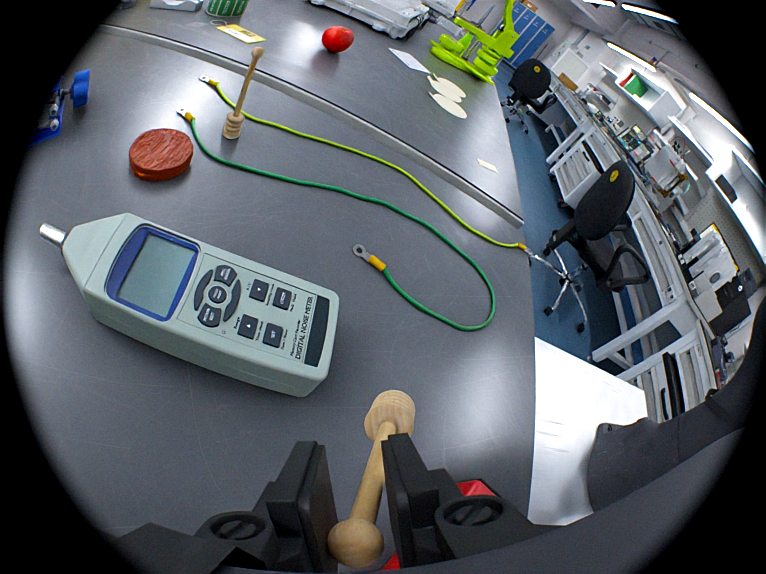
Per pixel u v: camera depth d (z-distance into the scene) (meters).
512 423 0.315
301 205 0.333
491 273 0.423
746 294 1.269
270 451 0.205
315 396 0.243
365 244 0.346
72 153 0.218
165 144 0.267
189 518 0.151
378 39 0.773
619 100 3.760
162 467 0.161
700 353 1.196
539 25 6.386
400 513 0.051
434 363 0.310
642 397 0.548
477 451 0.280
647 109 2.741
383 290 0.326
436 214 0.432
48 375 0.138
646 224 1.924
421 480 0.055
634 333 1.716
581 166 2.916
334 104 0.469
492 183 0.565
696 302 1.373
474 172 0.553
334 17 0.754
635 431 0.356
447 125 0.613
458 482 0.243
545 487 0.327
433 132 0.564
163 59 0.352
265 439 0.208
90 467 0.129
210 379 0.210
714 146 1.984
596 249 1.807
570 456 0.370
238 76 0.403
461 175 0.523
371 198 0.381
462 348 0.336
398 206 0.403
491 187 0.554
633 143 2.599
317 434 0.228
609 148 2.586
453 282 0.379
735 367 1.329
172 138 0.277
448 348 0.327
